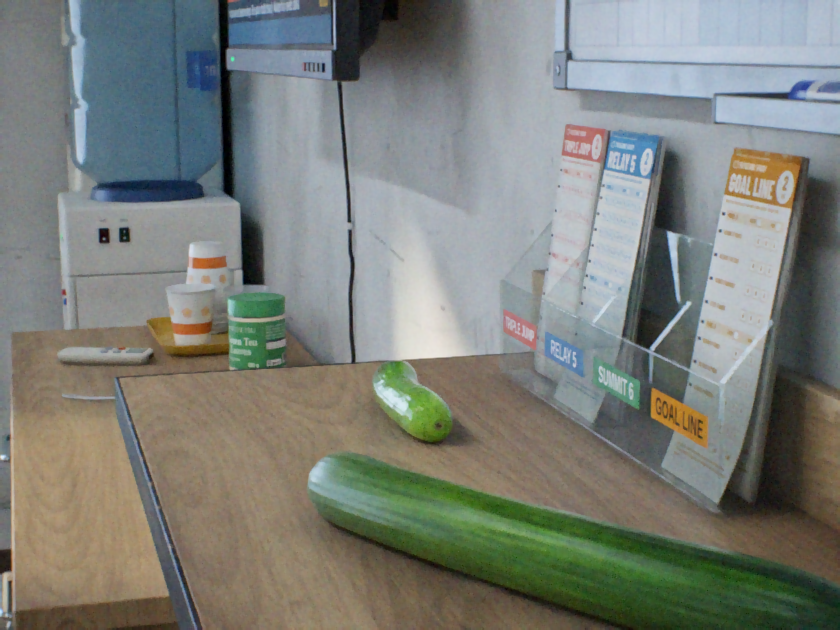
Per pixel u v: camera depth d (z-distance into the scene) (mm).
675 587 651
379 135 1870
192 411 1099
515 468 946
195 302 2334
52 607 1283
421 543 756
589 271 1097
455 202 1562
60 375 2181
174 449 996
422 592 734
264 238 2785
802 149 869
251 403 1122
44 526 1496
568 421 1062
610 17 1092
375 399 1082
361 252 2003
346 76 1455
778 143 896
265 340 2161
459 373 1218
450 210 1581
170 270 2742
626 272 1034
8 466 3595
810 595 624
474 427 1047
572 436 1021
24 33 3444
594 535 688
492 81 1421
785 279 839
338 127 2103
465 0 1491
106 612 1295
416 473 784
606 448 990
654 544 670
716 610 638
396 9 1714
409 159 1734
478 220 1487
